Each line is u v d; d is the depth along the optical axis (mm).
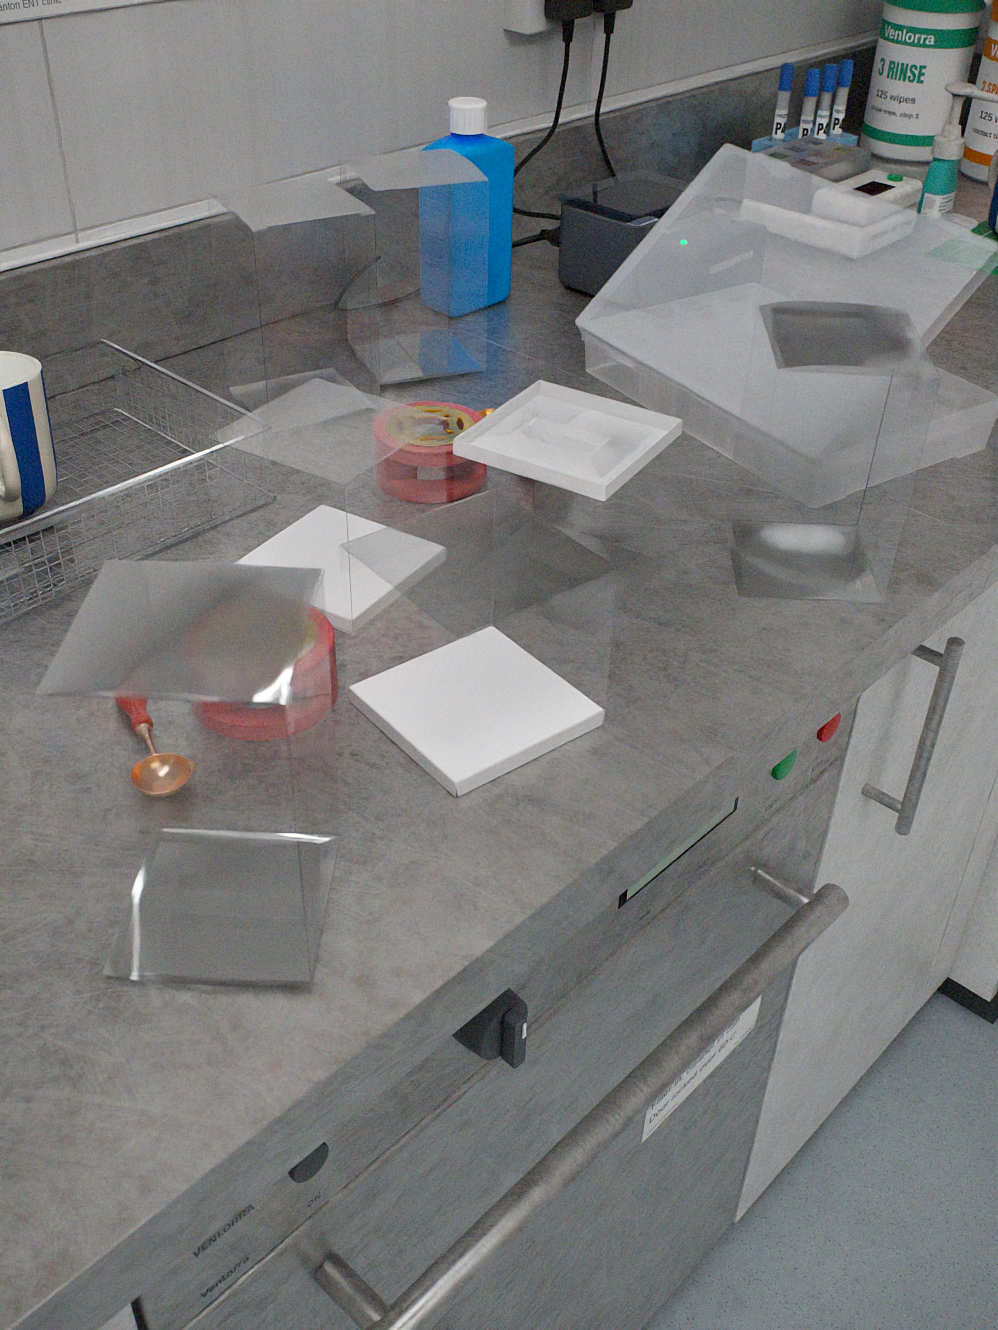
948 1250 1416
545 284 1231
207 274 1067
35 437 807
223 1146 494
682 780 668
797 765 883
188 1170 485
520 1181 717
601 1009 811
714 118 1482
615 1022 838
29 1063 521
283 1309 667
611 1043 849
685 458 954
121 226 1007
